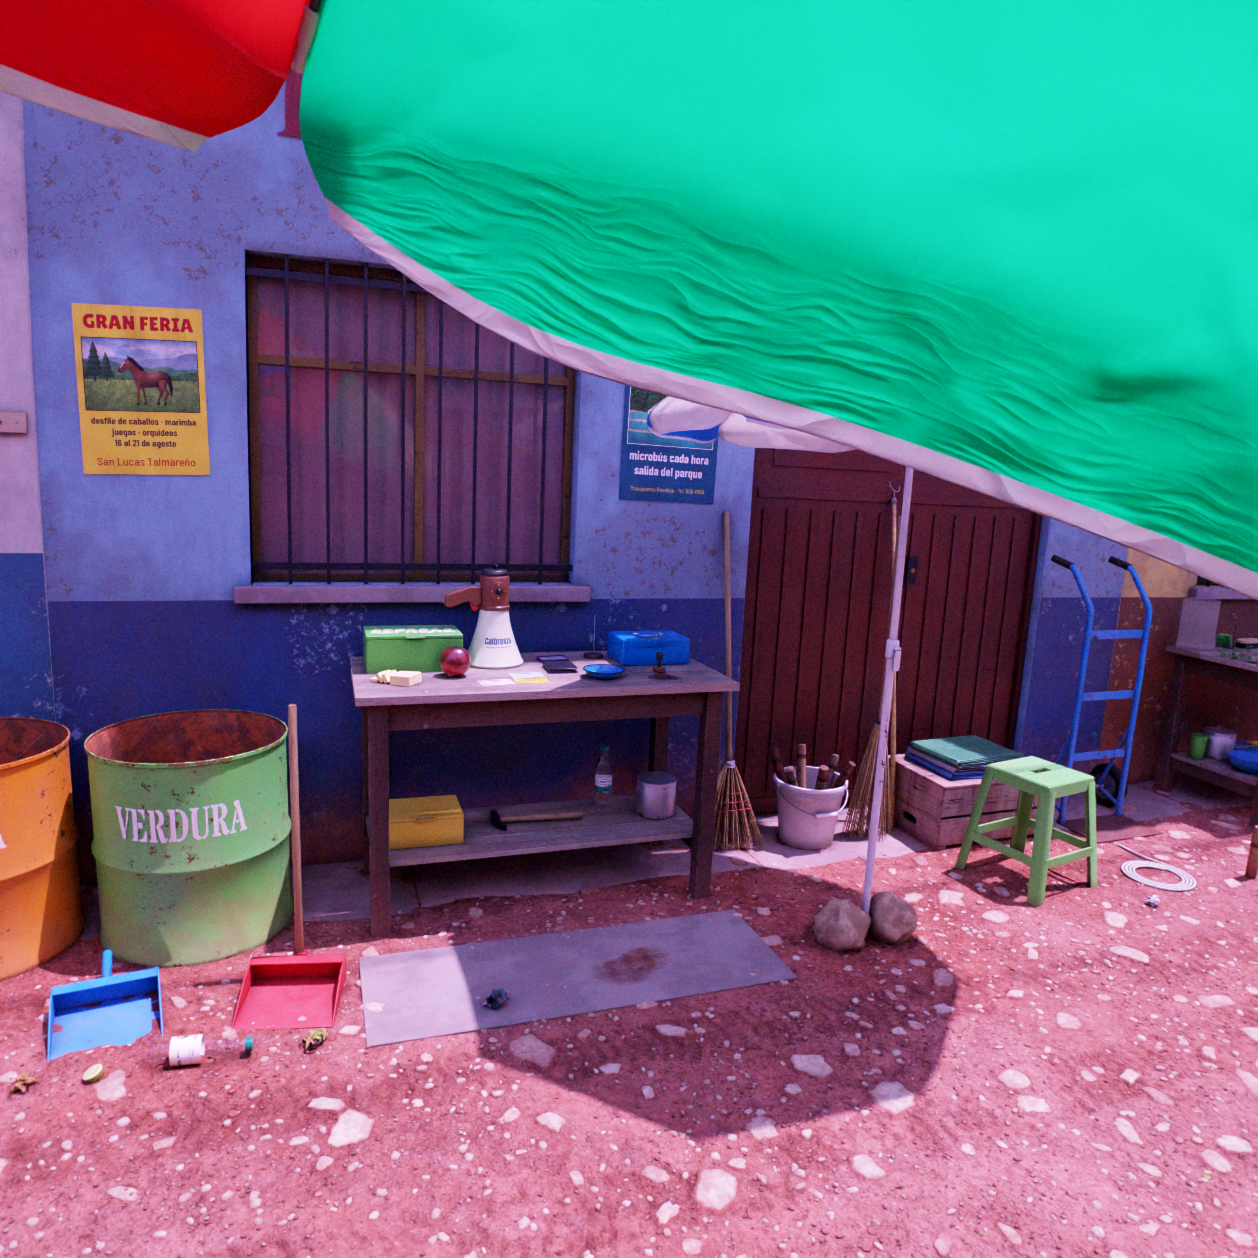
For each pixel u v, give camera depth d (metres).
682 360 0.378
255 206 2.654
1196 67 0.289
